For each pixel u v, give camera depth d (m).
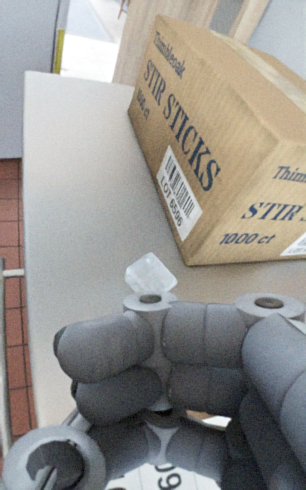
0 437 0.207
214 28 0.628
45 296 0.184
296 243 0.261
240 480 0.059
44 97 0.340
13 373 0.896
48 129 0.300
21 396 0.861
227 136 0.183
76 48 2.899
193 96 0.219
